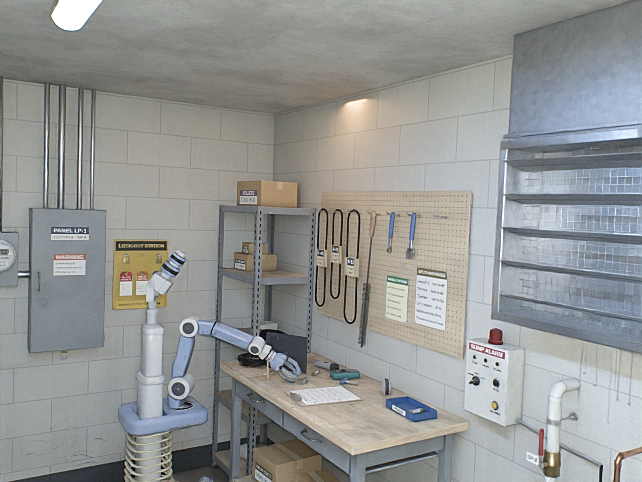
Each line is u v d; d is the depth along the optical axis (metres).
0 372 3.429
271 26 2.177
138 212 3.774
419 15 1.994
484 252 2.547
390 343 3.090
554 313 2.238
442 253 2.739
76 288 3.485
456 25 2.086
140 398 2.945
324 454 2.563
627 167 2.007
